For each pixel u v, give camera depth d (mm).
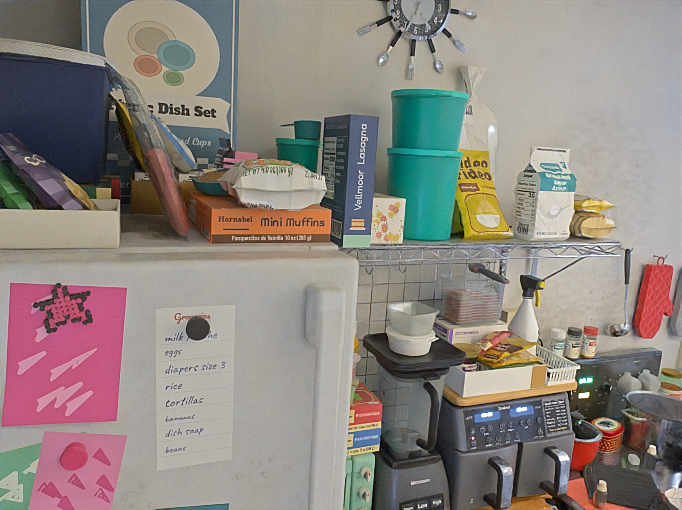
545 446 1435
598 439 1649
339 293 625
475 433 1365
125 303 583
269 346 655
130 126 925
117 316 582
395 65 1488
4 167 622
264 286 638
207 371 632
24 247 605
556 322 1899
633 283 2004
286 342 663
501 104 1639
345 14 1409
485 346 1433
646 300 1983
